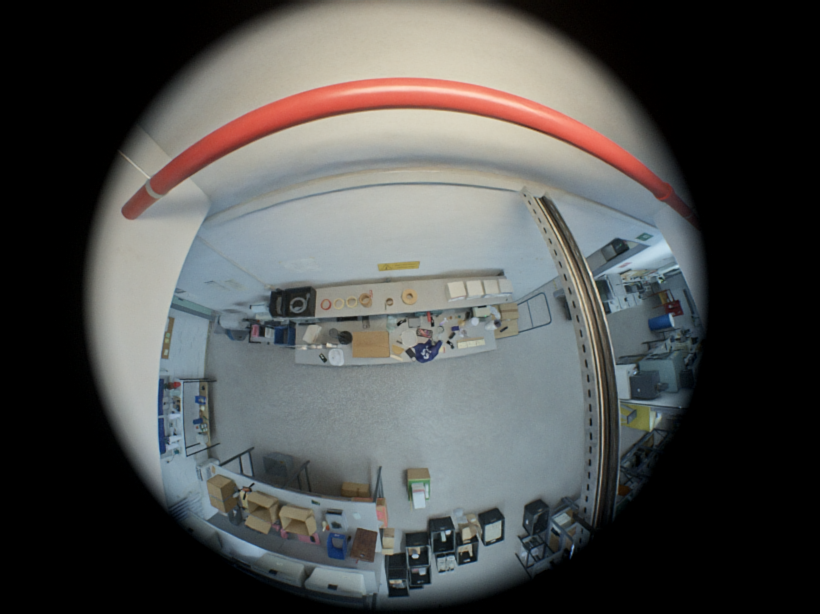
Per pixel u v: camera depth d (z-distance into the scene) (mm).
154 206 267
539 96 271
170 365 1675
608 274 1762
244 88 217
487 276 1752
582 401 2173
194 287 1309
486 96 172
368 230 1001
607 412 291
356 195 745
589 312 416
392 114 404
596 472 201
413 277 1676
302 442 2191
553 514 1340
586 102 222
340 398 2486
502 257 1371
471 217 922
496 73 245
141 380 215
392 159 581
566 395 2272
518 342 2702
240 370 2574
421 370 2627
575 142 199
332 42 179
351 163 579
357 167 601
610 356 335
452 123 430
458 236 1099
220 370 2544
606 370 330
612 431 250
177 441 1249
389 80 164
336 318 2004
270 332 2340
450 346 1878
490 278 1594
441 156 568
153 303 298
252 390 2459
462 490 1852
